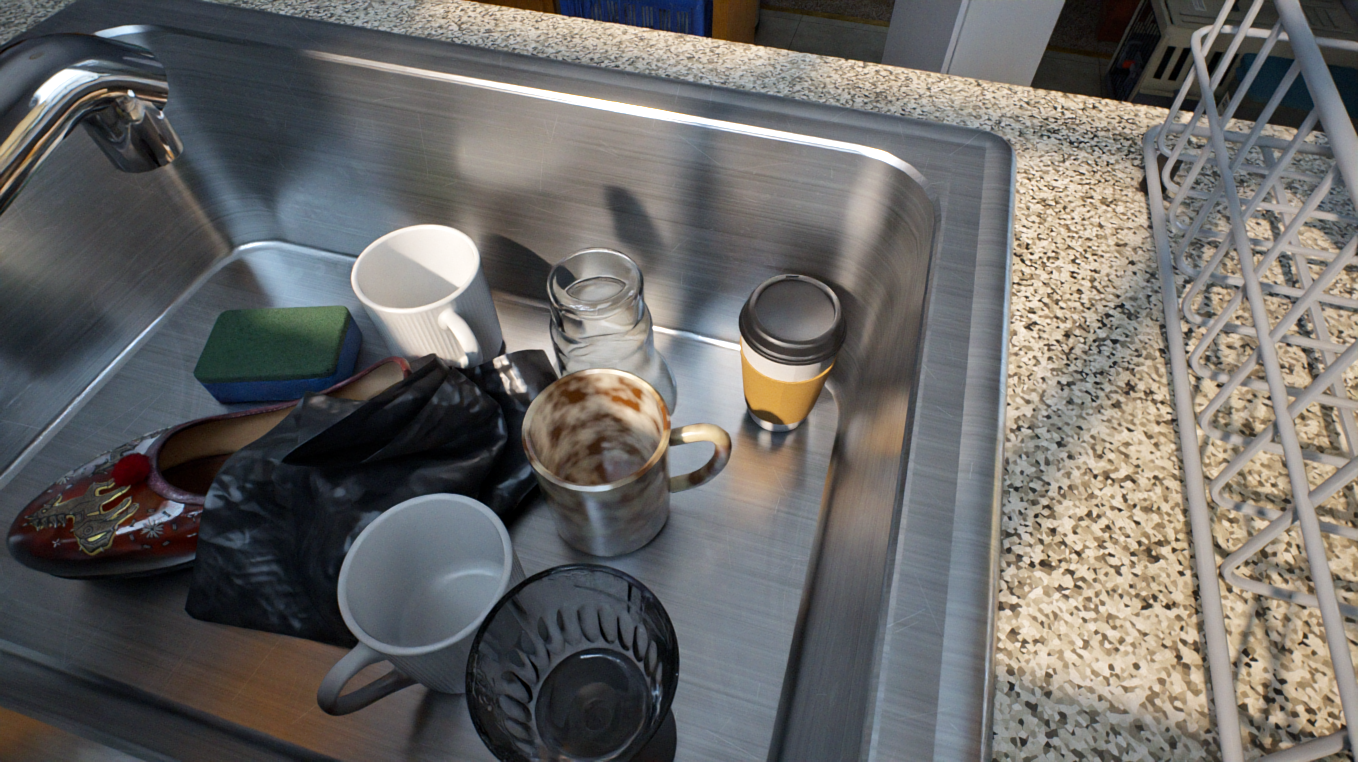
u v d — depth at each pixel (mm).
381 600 388
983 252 354
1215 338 325
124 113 228
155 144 240
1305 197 385
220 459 482
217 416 460
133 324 548
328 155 528
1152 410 301
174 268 571
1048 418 299
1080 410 301
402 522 380
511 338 558
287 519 422
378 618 381
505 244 545
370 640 331
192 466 479
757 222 463
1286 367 315
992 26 1653
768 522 466
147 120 235
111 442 500
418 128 485
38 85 204
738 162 435
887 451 320
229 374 496
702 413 516
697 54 469
